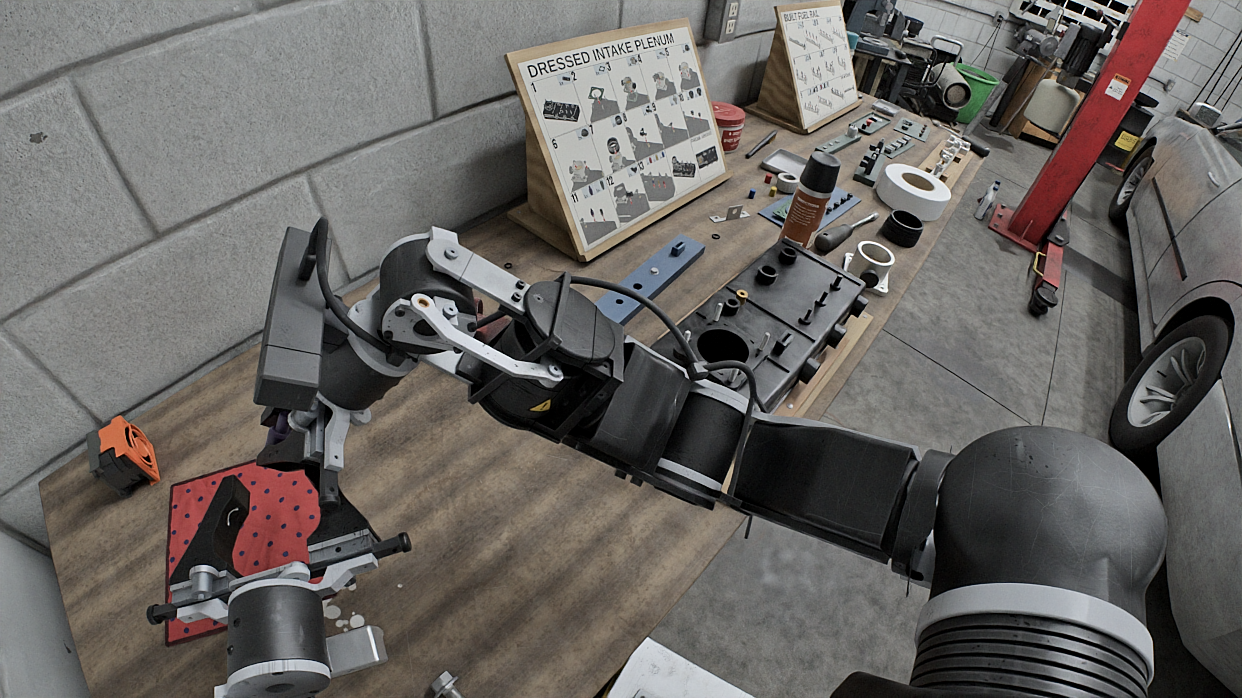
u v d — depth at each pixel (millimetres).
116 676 356
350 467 535
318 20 492
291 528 479
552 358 292
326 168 611
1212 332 1260
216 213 533
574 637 433
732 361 318
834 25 1270
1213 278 1359
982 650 155
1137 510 160
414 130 680
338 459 293
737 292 620
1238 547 793
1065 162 2258
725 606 1259
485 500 521
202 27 410
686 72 883
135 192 445
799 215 757
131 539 448
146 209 463
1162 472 1210
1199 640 817
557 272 776
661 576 476
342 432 303
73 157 379
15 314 400
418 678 399
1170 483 1143
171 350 571
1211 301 1353
